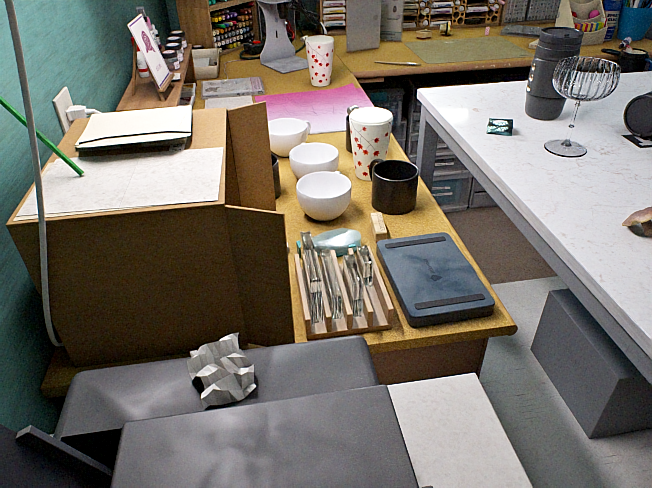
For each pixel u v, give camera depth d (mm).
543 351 1294
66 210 544
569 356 1180
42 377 651
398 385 629
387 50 1880
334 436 412
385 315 708
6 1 402
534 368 1310
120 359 665
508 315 726
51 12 817
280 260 580
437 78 2043
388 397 443
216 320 652
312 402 440
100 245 558
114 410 451
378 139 992
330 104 1418
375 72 1678
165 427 422
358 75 1673
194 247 580
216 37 1828
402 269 780
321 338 696
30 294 643
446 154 2169
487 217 2319
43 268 554
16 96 665
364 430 416
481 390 620
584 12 1904
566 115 1025
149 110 754
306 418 427
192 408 451
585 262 633
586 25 1853
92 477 431
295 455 399
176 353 675
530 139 934
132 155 652
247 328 667
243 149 842
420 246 828
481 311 714
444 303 714
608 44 1890
